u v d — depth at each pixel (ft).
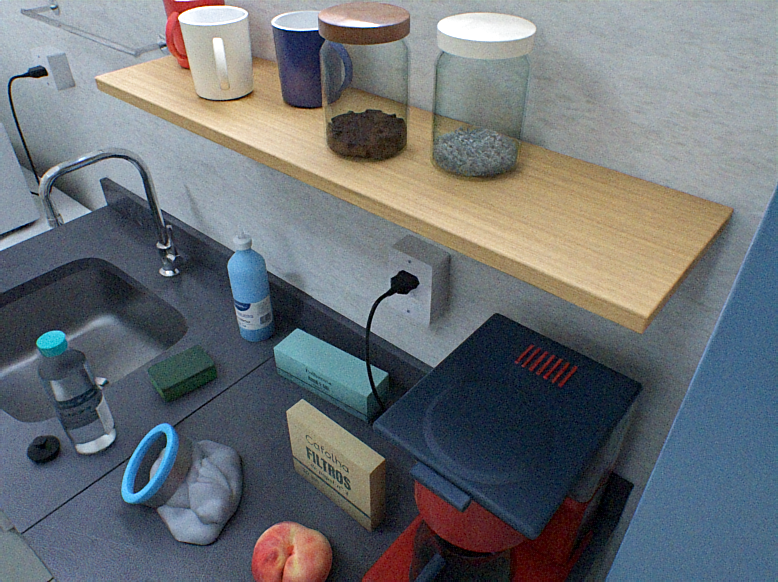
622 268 1.604
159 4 3.290
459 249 1.754
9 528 5.706
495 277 2.624
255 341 3.680
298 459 2.882
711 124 1.782
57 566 2.610
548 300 2.493
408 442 1.898
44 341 2.666
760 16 1.584
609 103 1.949
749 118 1.711
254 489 2.899
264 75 2.744
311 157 2.110
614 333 2.356
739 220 1.857
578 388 2.070
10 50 4.918
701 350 2.147
